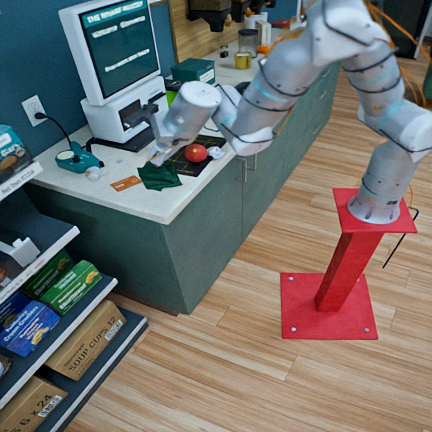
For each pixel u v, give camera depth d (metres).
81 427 1.351
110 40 1.051
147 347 1.624
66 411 1.283
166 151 0.986
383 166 0.934
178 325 1.707
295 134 2.064
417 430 1.285
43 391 1.180
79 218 1.284
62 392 1.291
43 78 1.186
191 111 0.844
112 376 1.520
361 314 1.693
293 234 2.119
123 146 1.291
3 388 1.018
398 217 1.105
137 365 1.558
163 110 1.429
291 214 2.243
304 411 1.378
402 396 1.394
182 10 1.646
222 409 1.400
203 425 1.353
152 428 1.348
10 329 1.049
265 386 1.468
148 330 1.691
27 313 1.092
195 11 1.654
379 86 0.745
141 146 1.286
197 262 1.461
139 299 1.760
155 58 1.274
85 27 0.948
